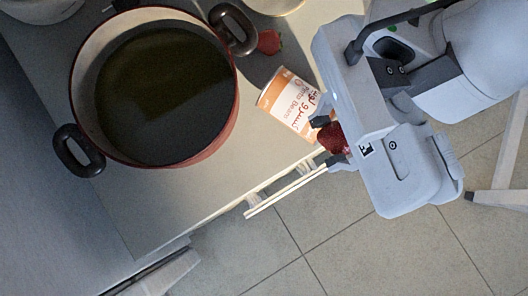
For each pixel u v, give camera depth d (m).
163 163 0.748
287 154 0.789
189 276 1.652
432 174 0.448
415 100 0.439
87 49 0.703
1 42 1.003
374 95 0.364
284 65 0.803
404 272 1.652
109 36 0.728
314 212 1.672
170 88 0.760
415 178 0.458
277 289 1.647
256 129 0.793
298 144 0.790
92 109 0.746
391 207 0.480
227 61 0.763
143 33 0.768
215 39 0.721
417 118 0.485
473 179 1.682
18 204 0.692
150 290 0.978
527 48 0.362
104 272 0.826
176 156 0.749
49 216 0.757
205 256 1.658
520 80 0.392
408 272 1.652
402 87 0.398
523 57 0.368
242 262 1.656
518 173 1.684
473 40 0.384
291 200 1.676
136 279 0.975
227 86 0.760
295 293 1.646
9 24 0.810
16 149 0.785
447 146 0.448
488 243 1.661
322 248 1.660
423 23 0.417
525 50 0.363
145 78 0.761
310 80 0.800
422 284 1.649
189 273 1.653
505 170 1.477
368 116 0.359
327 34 0.373
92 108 0.747
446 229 1.666
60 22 0.810
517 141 1.485
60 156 0.690
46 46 0.806
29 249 0.652
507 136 1.492
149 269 1.077
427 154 0.454
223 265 1.655
